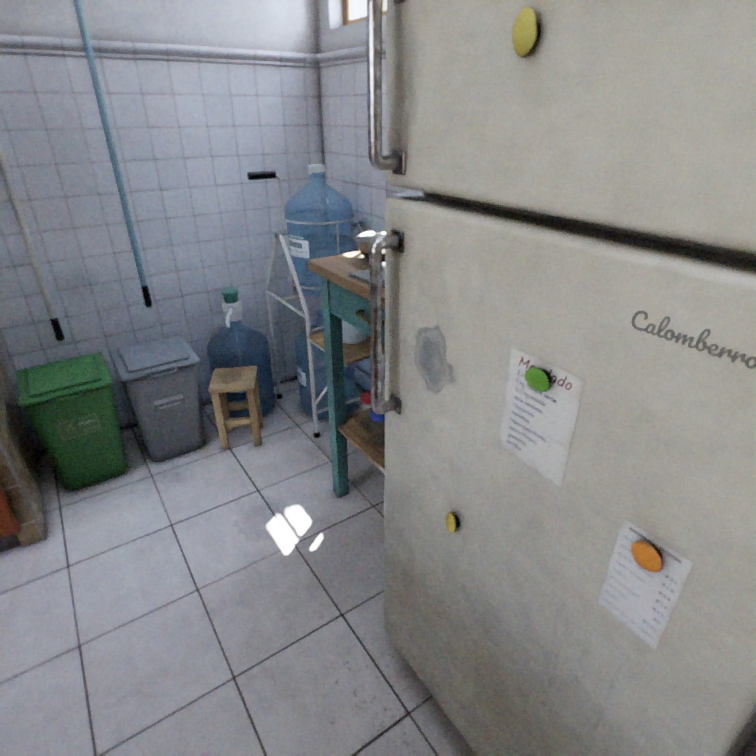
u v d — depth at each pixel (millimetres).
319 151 2234
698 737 531
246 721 1149
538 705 764
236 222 2148
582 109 454
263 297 2359
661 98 397
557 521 623
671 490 482
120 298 2004
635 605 555
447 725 1142
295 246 1939
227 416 2165
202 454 2052
